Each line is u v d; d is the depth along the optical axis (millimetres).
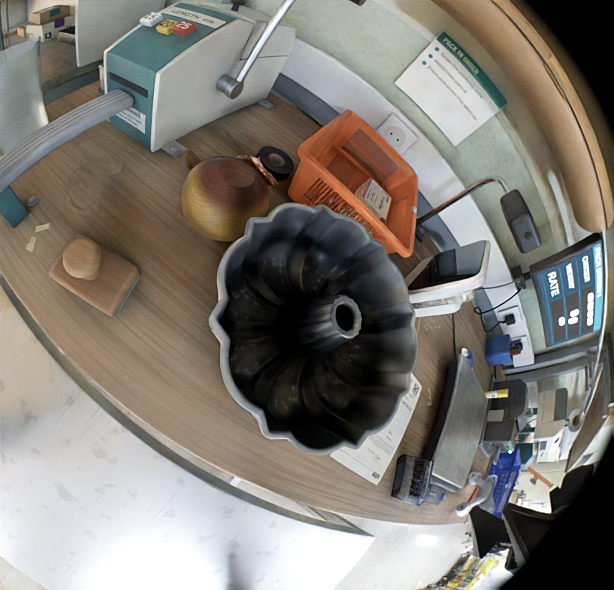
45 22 307
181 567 166
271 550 213
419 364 368
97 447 210
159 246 276
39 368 214
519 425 320
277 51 316
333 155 466
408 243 301
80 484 181
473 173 366
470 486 338
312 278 329
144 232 275
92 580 100
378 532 958
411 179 421
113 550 149
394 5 186
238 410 246
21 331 218
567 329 195
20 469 152
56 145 191
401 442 301
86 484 184
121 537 165
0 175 148
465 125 300
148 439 257
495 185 337
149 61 193
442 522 267
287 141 431
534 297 382
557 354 326
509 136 231
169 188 306
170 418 220
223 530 213
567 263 160
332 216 257
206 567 176
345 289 327
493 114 228
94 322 224
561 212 198
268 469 230
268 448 240
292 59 401
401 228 341
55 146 191
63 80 378
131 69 202
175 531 194
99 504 178
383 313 290
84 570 108
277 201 362
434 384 370
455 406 317
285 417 234
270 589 171
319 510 410
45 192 241
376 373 260
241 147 379
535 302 385
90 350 214
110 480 199
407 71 301
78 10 214
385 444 289
